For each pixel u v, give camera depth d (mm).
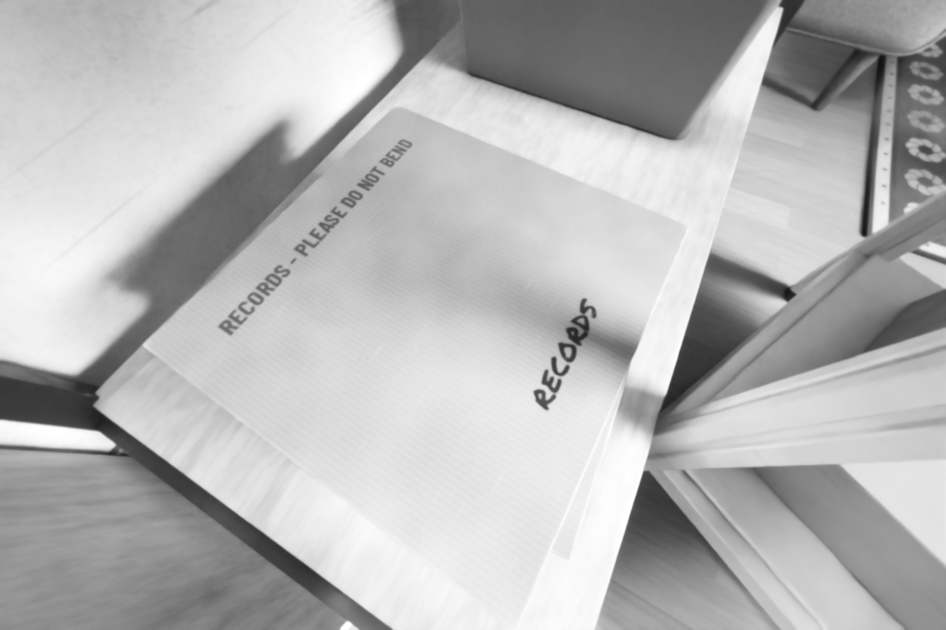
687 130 464
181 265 426
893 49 674
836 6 657
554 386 248
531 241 301
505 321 269
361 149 350
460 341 263
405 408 243
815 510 327
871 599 324
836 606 322
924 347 153
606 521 294
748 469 371
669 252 294
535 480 223
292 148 494
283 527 295
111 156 326
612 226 306
